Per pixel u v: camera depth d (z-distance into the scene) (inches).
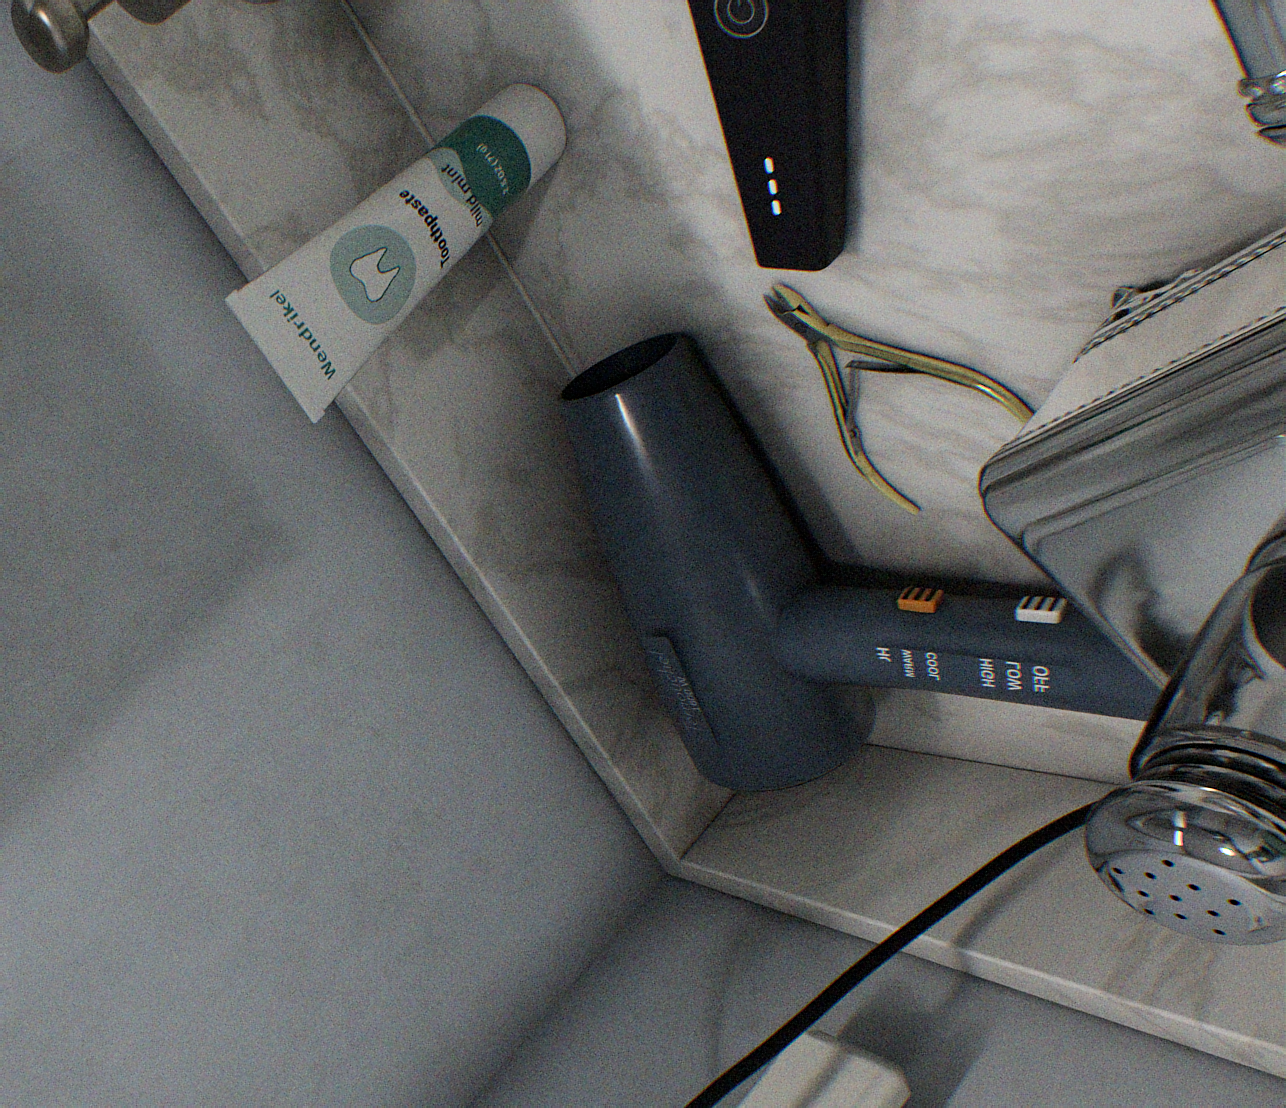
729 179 14.79
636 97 14.90
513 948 22.46
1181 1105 14.35
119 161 17.30
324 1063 21.07
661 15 13.75
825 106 12.48
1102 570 10.37
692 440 16.85
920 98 12.21
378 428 18.73
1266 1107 13.69
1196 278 10.50
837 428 16.56
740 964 20.78
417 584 20.42
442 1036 22.06
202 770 19.26
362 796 20.58
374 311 15.65
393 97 18.00
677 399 16.71
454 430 19.29
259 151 17.26
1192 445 9.03
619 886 23.34
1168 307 10.65
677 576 17.70
